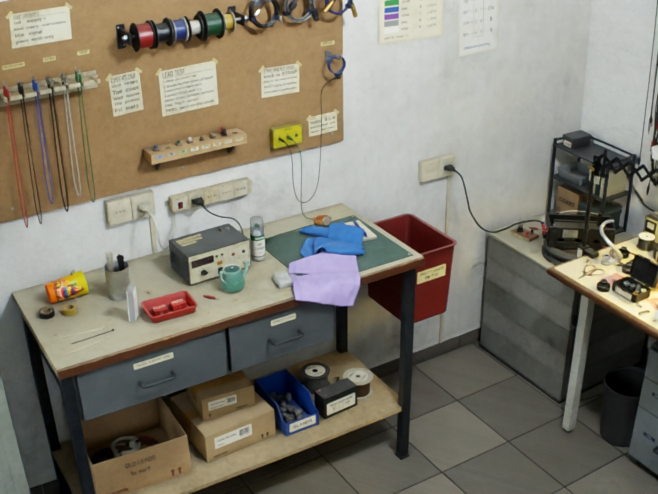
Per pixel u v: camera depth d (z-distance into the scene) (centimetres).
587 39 396.8
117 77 288.9
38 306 291.4
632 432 357.3
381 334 399.5
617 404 352.7
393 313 352.4
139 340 273.6
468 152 384.8
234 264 299.8
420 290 341.8
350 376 355.5
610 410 357.0
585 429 373.2
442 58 358.0
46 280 305.4
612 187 388.5
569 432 371.7
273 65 317.7
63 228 301.5
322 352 385.3
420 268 336.7
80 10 273.6
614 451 359.7
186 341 280.9
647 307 315.0
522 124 395.4
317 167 347.0
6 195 284.2
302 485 347.1
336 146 347.8
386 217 374.8
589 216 346.9
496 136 389.9
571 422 368.7
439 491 342.7
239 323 287.0
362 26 332.7
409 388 345.7
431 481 347.9
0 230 289.5
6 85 262.2
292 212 349.0
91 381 268.1
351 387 345.0
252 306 290.8
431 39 351.5
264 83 318.5
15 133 278.0
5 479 272.4
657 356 325.4
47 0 266.8
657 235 355.6
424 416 384.3
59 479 331.8
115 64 286.9
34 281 303.1
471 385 403.2
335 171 352.1
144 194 309.6
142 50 289.9
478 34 362.4
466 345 431.6
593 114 407.1
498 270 404.4
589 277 334.8
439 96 364.7
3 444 267.3
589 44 397.6
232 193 327.5
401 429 353.5
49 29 270.7
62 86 270.9
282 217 347.5
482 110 379.8
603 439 366.9
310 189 349.2
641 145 356.8
